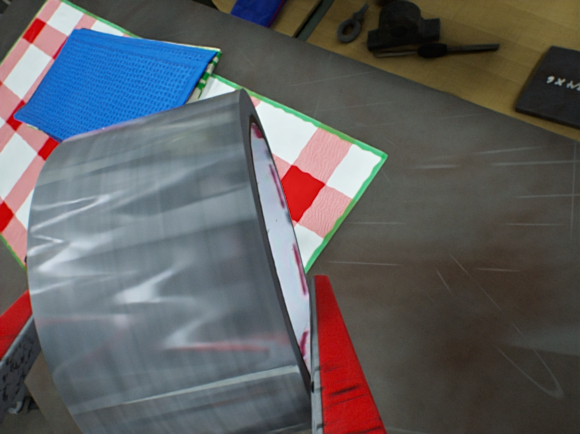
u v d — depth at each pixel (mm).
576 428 274
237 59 512
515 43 956
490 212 338
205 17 562
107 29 649
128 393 105
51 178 116
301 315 185
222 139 110
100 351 102
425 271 344
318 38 1200
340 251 379
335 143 416
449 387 311
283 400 107
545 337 296
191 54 528
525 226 324
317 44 1194
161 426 110
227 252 99
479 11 1019
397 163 384
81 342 102
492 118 361
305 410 111
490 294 319
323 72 452
